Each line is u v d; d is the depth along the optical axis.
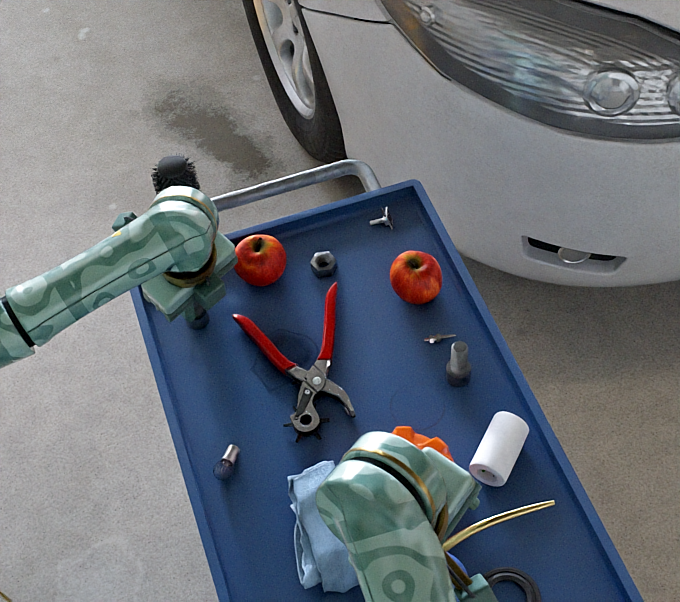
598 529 1.201
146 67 2.920
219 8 3.047
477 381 1.348
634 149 1.783
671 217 1.878
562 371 2.286
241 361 1.385
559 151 1.814
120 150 2.742
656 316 2.354
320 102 2.307
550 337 2.337
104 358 2.372
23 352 1.145
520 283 2.427
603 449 2.173
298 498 1.221
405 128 1.999
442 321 1.404
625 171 1.810
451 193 2.029
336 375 1.365
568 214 1.905
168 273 1.238
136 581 2.066
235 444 1.315
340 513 0.764
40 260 2.545
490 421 1.313
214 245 1.253
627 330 2.337
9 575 2.088
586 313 2.369
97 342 2.398
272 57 2.698
